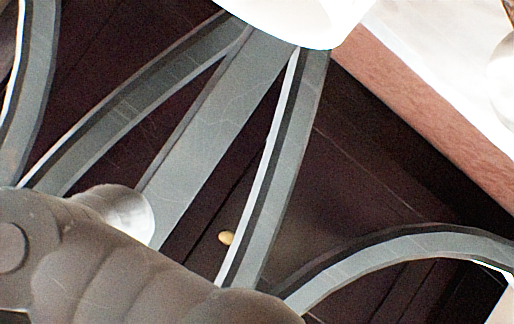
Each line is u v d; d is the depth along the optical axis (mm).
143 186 603
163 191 605
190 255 2818
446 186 3159
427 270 3080
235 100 617
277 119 677
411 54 707
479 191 3202
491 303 3173
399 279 3048
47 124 2663
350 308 3003
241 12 438
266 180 670
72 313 140
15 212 145
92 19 2691
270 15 436
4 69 2689
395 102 3007
